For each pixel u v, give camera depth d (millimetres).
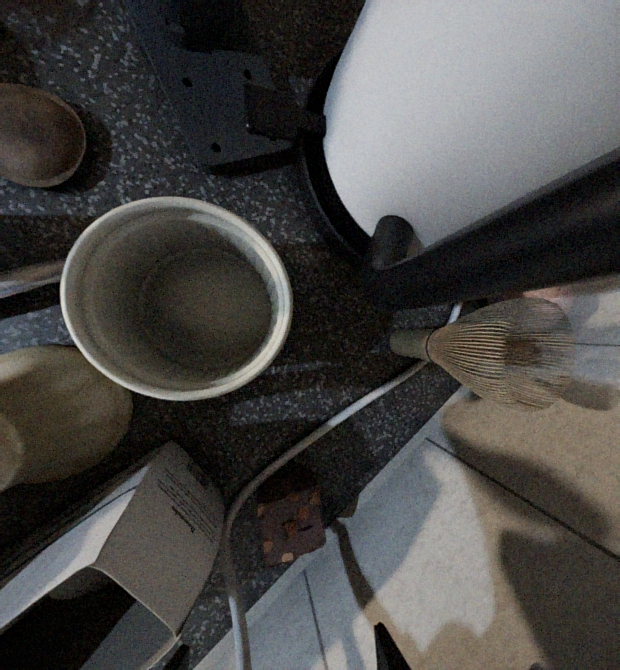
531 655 99
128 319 131
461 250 64
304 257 184
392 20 90
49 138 127
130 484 117
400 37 88
